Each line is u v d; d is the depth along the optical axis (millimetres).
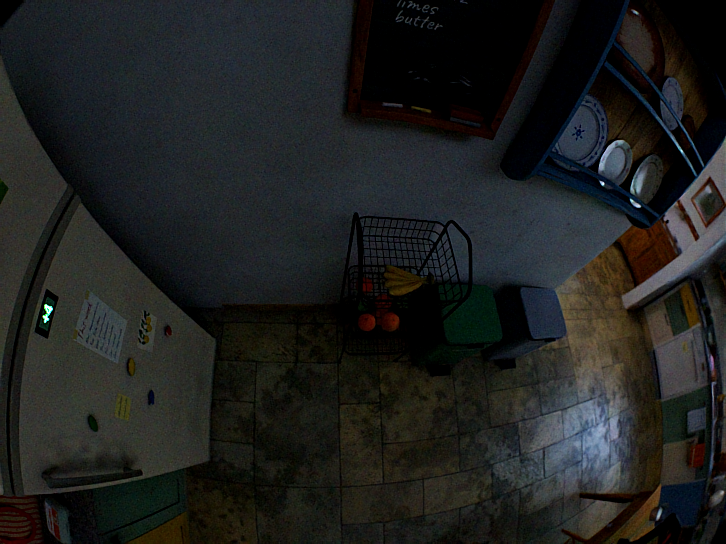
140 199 738
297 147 652
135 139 524
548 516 1149
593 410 1476
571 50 258
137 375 714
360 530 1161
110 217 781
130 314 695
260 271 1244
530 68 370
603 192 569
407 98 507
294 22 339
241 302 1558
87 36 184
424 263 1120
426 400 1488
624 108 330
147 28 256
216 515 1120
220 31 327
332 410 1435
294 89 493
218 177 719
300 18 331
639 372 1626
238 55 392
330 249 1105
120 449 554
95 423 462
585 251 1051
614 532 481
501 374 1574
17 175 203
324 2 300
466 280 1366
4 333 217
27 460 205
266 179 750
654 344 1631
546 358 1637
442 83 459
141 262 1093
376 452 1354
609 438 1368
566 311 1818
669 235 1468
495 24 290
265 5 292
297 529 1141
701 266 939
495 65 386
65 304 412
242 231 969
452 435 1410
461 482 1291
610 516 1042
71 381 413
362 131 612
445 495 1258
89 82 304
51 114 312
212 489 1184
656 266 1668
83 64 248
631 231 2028
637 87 214
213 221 901
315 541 1117
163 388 873
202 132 565
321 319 1643
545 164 545
